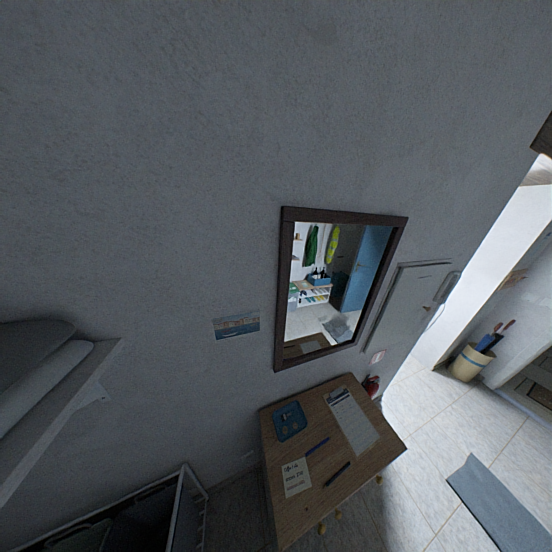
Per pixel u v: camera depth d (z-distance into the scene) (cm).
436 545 84.0
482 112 44.1
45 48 17.4
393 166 41.1
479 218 69.7
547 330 133.6
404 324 86.4
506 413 146.1
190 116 23.8
